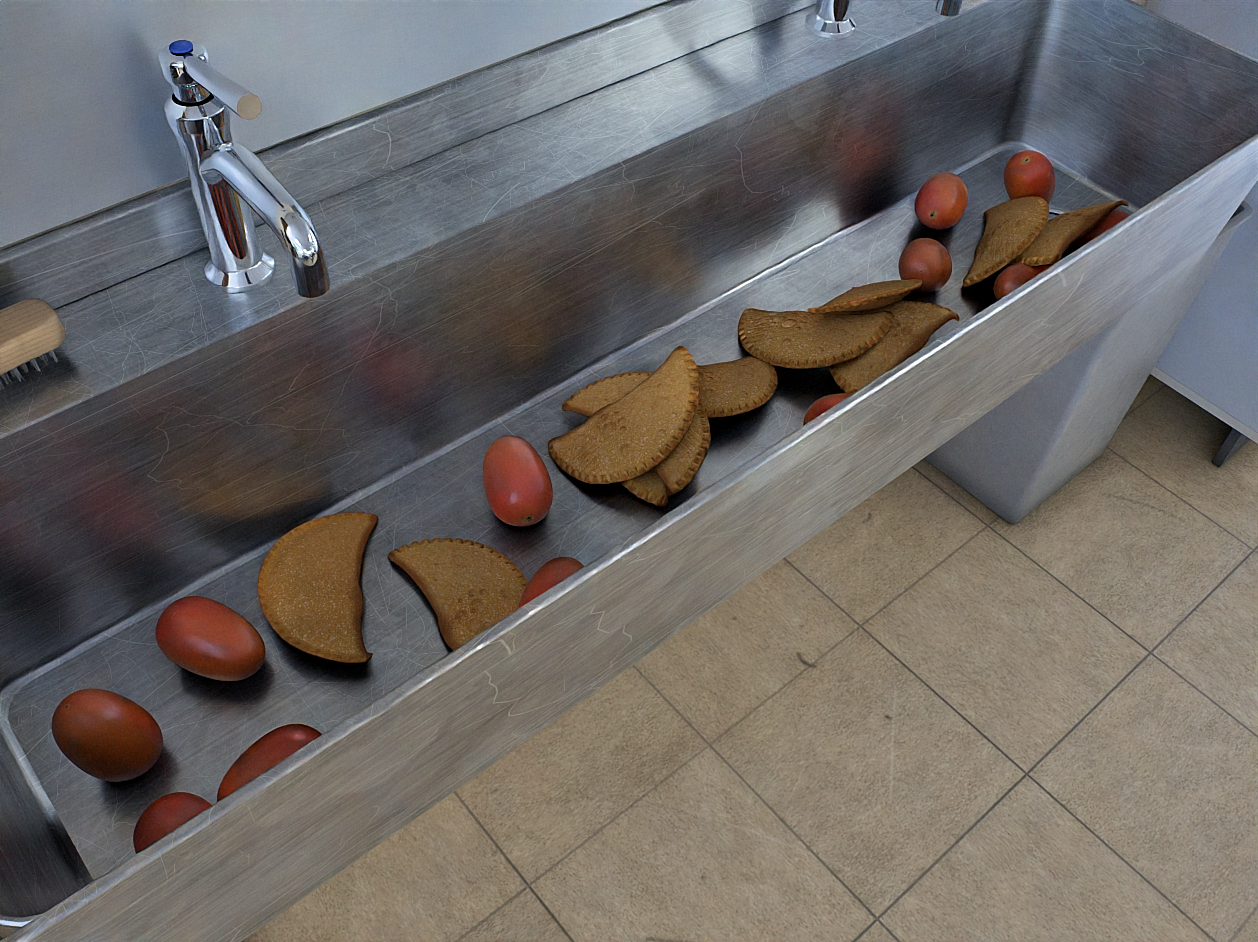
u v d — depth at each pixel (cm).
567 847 139.4
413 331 84.0
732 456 93.8
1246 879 140.5
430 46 82.6
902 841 141.9
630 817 142.4
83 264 73.7
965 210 118.3
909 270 103.9
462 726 65.9
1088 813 145.5
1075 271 84.2
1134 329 149.4
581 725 150.5
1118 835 143.7
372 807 65.3
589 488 90.8
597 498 90.1
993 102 120.9
